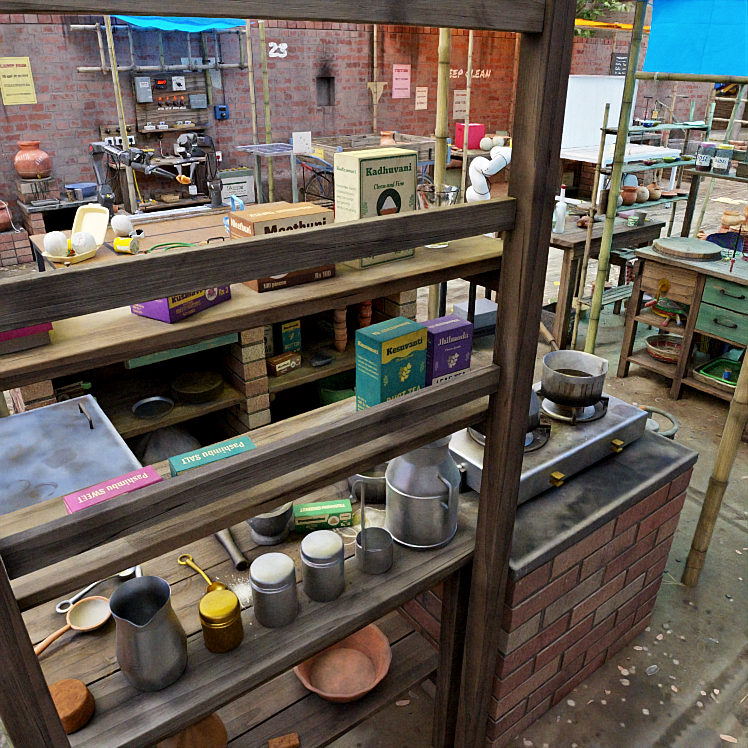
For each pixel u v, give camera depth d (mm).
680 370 3578
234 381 2845
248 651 1140
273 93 7465
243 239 768
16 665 740
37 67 5932
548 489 1686
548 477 1624
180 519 915
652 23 2967
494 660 1509
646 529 1812
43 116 6119
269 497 966
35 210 5875
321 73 7734
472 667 1498
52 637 1122
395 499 1351
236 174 7259
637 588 1948
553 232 3990
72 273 652
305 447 936
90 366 725
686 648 2084
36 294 638
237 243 754
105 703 1037
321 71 7724
